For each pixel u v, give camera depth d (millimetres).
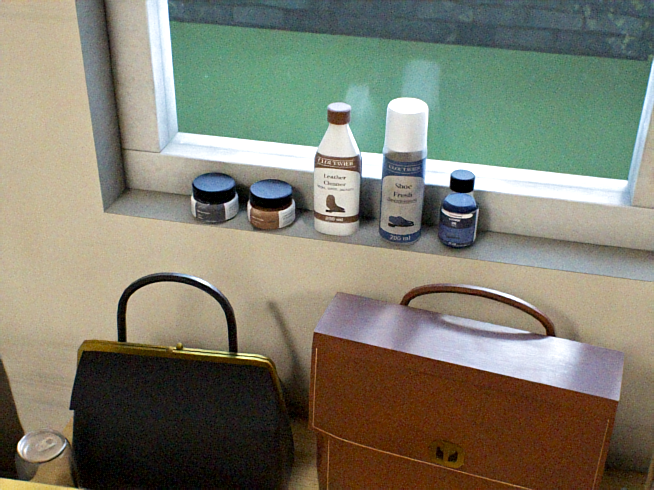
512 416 966
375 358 996
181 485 1107
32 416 1398
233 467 1091
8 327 1309
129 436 1096
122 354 1083
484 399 970
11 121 1121
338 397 1034
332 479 1113
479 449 999
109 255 1198
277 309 1184
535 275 1073
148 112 1149
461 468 1019
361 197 1144
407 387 996
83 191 1153
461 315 1126
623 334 1089
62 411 1377
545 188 1108
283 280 1158
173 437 1090
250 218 1133
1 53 1074
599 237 1101
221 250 1154
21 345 1323
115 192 1190
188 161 1173
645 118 1045
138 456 1099
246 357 1064
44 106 1099
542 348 990
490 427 982
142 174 1199
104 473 1122
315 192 1102
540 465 981
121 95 1144
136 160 1189
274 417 1072
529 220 1110
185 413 1084
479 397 971
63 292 1251
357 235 1122
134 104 1147
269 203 1110
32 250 1223
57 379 1343
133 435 1095
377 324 1022
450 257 1086
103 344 1082
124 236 1177
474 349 987
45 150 1133
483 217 1122
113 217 1164
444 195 1117
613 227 1090
